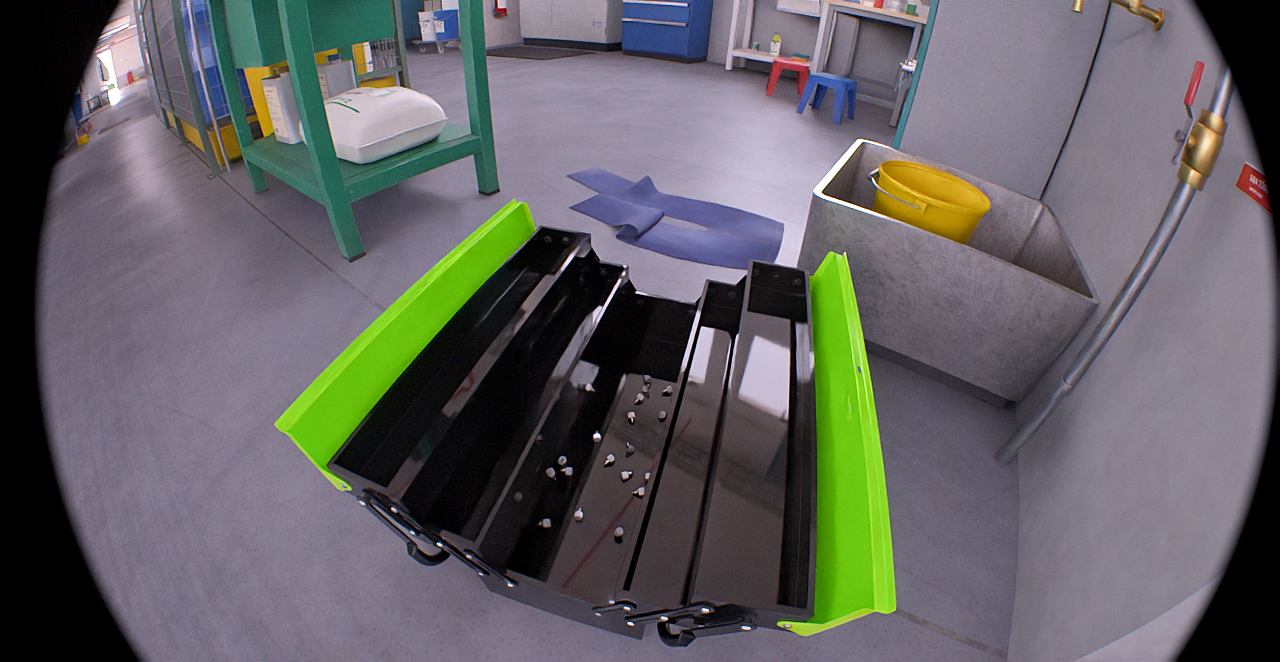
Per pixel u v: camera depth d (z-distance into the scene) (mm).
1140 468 349
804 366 592
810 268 845
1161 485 301
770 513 432
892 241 725
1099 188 666
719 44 4212
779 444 502
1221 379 256
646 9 3941
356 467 425
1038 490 564
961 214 811
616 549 551
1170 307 379
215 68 1365
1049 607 395
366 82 2114
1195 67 269
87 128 3920
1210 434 251
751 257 1156
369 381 464
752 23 3926
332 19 1057
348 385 436
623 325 882
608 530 572
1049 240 844
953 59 959
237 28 953
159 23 1458
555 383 632
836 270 651
